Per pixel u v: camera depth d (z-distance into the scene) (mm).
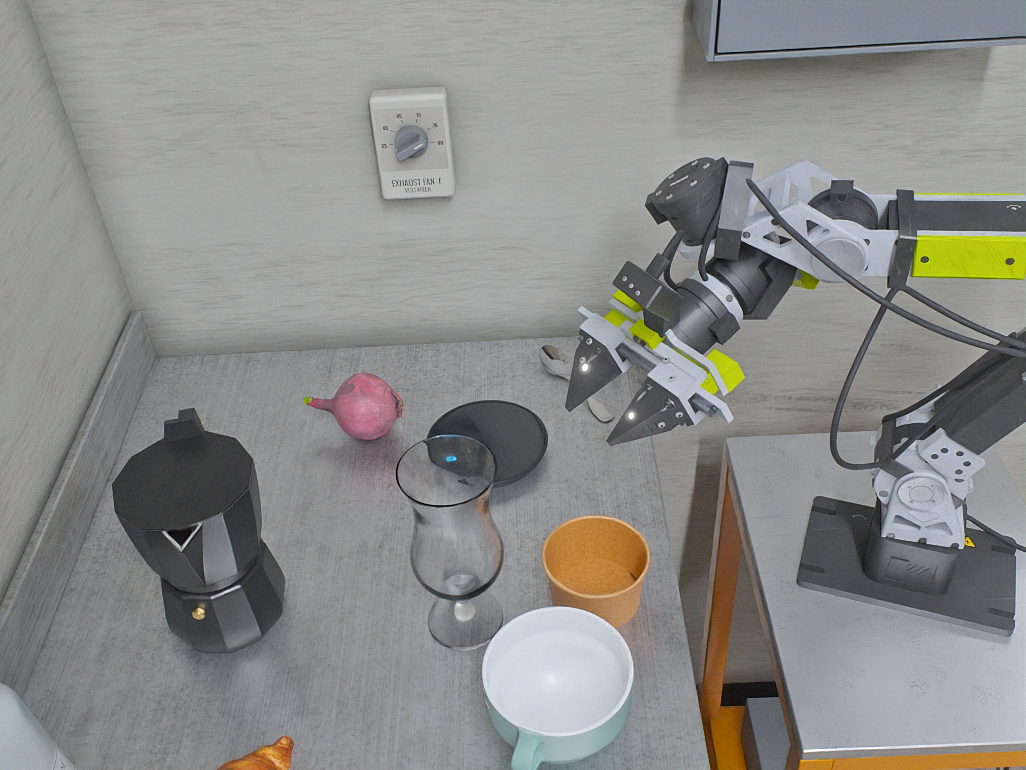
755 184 841
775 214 830
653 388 862
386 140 1088
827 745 944
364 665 917
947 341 1309
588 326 939
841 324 1288
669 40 1052
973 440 927
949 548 1015
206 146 1117
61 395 1047
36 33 1031
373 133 1089
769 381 1346
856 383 1351
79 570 1017
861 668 1004
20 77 994
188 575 859
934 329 822
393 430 1151
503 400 1180
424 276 1231
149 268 1216
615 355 925
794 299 1262
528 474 1088
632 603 923
